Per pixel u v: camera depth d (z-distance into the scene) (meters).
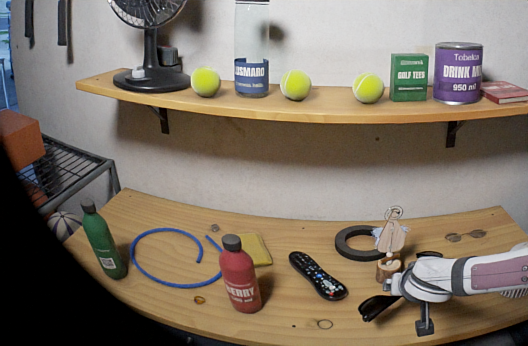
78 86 0.584
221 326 0.368
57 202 0.470
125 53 0.827
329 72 0.867
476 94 0.703
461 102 0.691
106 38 0.822
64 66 0.805
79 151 0.770
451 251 0.682
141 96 0.598
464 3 0.895
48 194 0.750
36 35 0.795
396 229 0.606
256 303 0.439
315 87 0.837
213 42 0.848
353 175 0.866
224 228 0.740
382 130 0.874
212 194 0.836
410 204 0.875
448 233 0.765
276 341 0.359
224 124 0.845
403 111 0.652
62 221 0.525
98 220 0.416
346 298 0.517
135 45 0.830
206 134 0.840
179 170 0.830
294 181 0.854
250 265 0.451
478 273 0.245
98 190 0.800
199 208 0.814
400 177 0.875
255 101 0.673
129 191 0.789
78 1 0.815
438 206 0.881
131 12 0.678
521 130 0.902
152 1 0.705
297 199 0.854
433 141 0.883
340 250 0.686
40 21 0.798
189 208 0.800
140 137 0.823
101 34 0.821
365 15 0.876
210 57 0.846
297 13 0.865
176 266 0.522
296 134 0.858
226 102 0.643
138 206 0.725
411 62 0.728
